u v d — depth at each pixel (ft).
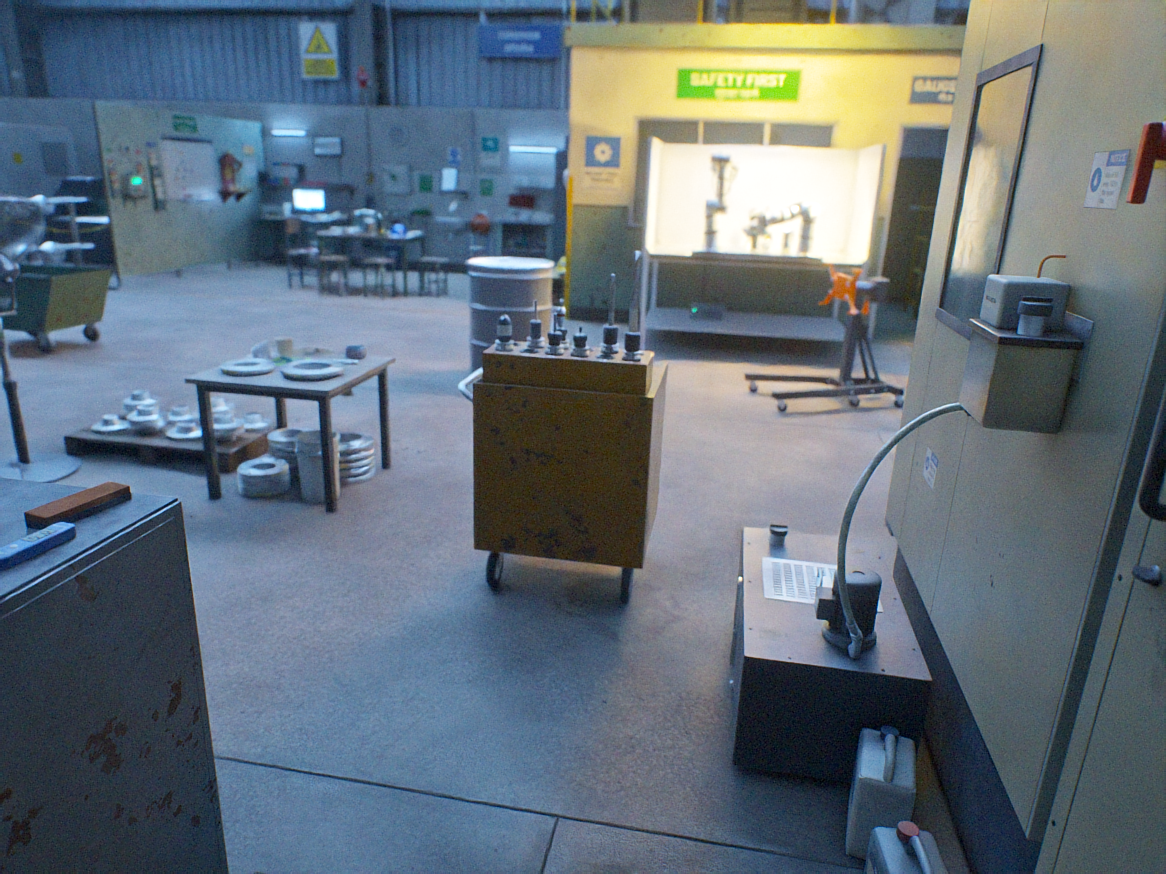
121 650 4.192
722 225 26.309
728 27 24.744
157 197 33.570
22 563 3.738
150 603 4.379
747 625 6.953
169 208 34.570
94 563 3.955
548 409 8.839
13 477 12.390
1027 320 4.421
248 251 40.476
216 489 12.080
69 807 3.935
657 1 26.399
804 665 6.431
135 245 32.806
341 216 40.449
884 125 25.080
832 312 27.040
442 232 40.551
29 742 3.661
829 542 8.646
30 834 3.714
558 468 9.027
